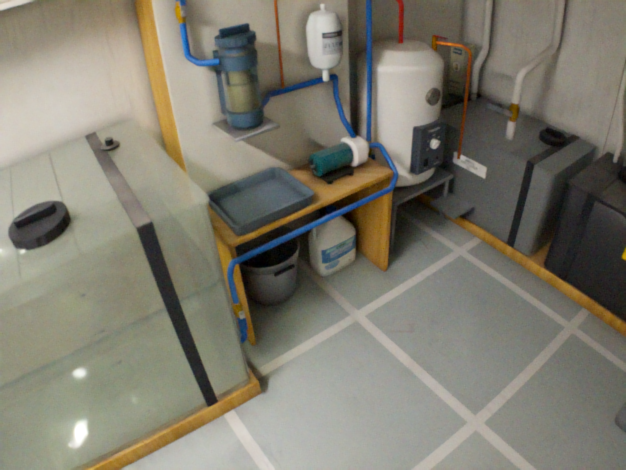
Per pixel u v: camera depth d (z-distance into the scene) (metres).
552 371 1.513
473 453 1.303
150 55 1.334
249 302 1.911
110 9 1.248
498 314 1.765
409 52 1.646
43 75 1.225
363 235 2.035
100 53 1.307
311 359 1.659
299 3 1.391
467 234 2.190
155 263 1.024
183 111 1.359
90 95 1.359
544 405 1.405
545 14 1.791
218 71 1.328
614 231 1.494
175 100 1.324
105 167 1.190
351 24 1.830
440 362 1.606
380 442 1.371
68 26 1.195
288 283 1.834
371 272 2.017
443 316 1.783
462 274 1.968
